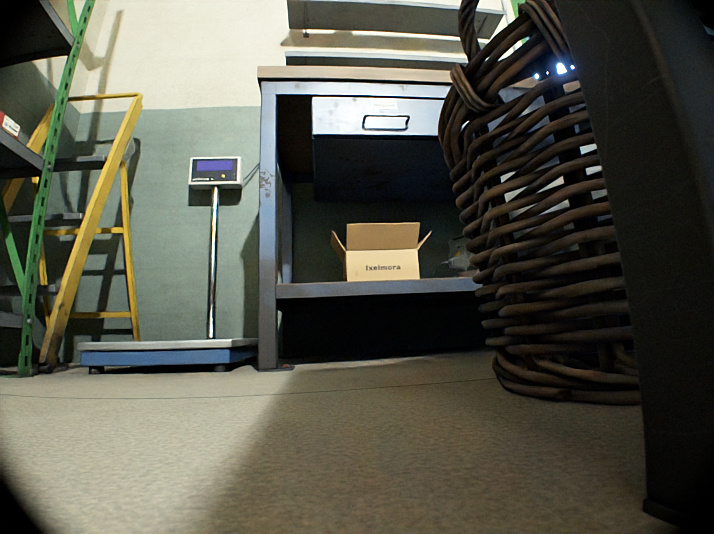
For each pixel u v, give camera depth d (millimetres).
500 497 159
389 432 291
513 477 181
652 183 125
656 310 125
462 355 1105
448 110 513
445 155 586
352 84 1096
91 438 277
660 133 119
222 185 1565
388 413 362
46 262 1432
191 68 1777
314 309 1571
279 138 1399
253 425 334
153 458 234
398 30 1897
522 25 372
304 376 752
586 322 352
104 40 1765
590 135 335
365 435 286
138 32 1794
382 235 1182
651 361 126
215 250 1505
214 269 1487
